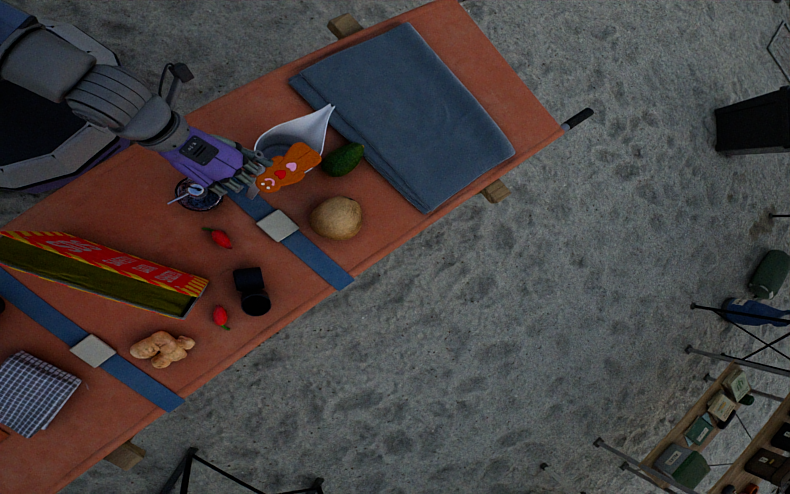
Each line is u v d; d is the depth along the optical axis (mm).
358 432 1600
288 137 837
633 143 2040
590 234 1975
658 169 2133
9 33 294
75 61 342
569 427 2063
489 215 1738
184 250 842
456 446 1794
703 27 2227
